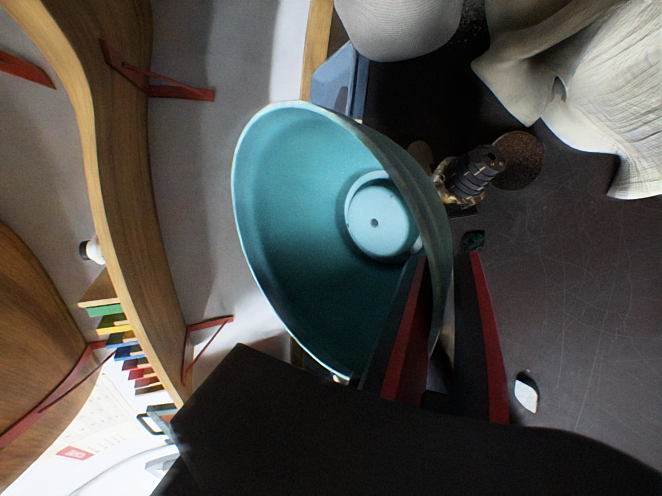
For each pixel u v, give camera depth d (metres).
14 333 0.237
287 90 0.444
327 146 0.131
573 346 0.124
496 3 0.112
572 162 0.119
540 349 0.149
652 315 0.086
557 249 0.138
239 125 0.422
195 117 0.369
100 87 0.149
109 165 0.197
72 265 0.312
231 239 0.515
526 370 0.159
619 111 0.083
